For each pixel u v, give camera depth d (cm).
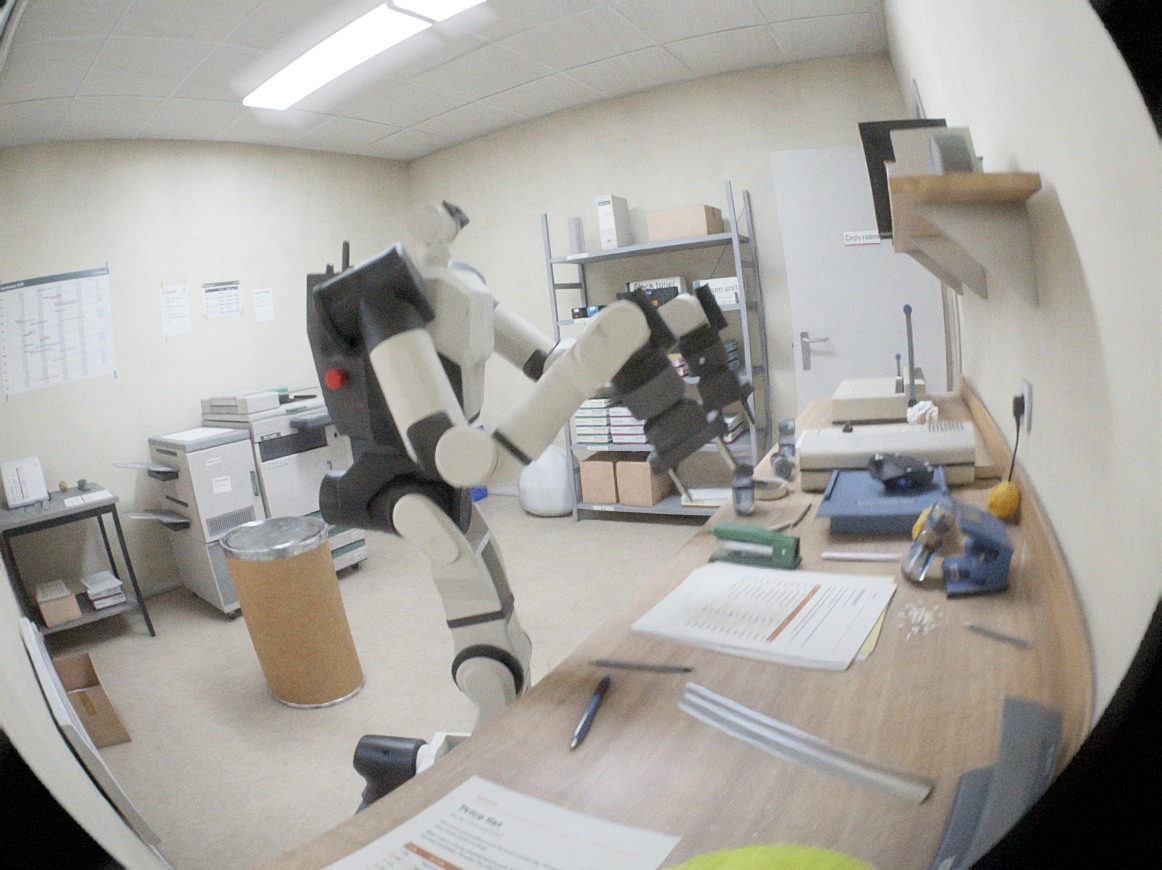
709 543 101.0
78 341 253.2
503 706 105.7
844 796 34.1
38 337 228.2
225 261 344.6
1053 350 62.4
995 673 41.2
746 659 62.3
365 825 38.2
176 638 230.2
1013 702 25.8
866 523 90.2
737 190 350.7
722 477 379.2
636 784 43.6
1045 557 52.7
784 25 261.6
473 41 273.5
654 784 43.2
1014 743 20.7
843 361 298.5
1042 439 69.5
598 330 80.4
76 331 252.0
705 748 47.3
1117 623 22.4
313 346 103.1
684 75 344.5
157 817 95.5
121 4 137.8
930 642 53.3
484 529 119.9
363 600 289.6
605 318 80.6
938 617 57.9
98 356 265.5
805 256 299.8
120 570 262.7
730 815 36.5
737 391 118.0
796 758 41.8
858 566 79.3
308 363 400.6
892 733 40.3
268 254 373.5
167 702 171.0
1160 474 20.3
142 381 292.0
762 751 44.6
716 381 119.6
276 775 140.4
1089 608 33.2
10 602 110.4
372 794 117.4
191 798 114.4
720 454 378.4
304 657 185.3
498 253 449.2
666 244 336.8
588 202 405.4
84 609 207.9
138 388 289.4
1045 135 47.7
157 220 299.4
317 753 157.0
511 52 293.3
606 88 364.0
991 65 64.0
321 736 167.7
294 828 114.5
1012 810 13.0
